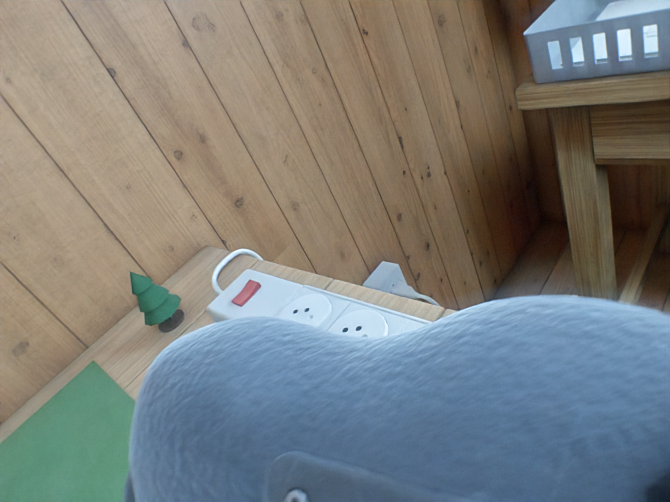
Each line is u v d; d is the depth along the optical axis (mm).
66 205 519
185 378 67
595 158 602
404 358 55
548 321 50
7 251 484
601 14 622
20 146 480
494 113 1187
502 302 57
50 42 485
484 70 1124
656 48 480
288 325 70
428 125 989
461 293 1188
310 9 725
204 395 64
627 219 1309
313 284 469
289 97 720
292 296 399
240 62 651
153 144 580
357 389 55
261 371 62
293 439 55
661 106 511
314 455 54
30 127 484
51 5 481
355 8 793
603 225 683
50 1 480
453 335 53
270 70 688
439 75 993
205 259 613
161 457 67
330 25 759
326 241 819
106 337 554
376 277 901
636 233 1297
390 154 912
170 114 590
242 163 676
